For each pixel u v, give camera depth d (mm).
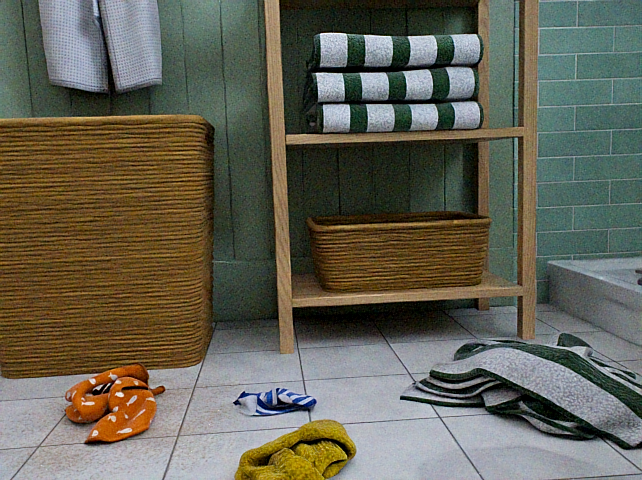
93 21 1364
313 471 712
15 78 1461
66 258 1152
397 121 1207
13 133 1102
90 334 1183
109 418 906
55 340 1179
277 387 1083
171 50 1484
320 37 1191
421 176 1573
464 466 779
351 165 1554
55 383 1151
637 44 1577
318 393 1047
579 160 1601
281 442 756
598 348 1243
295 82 1518
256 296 1567
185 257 1174
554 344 971
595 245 1633
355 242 1278
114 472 798
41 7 1373
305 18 1501
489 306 1625
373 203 1571
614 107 1592
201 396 1054
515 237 1611
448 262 1305
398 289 1310
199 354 1236
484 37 1504
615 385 866
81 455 850
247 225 1550
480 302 1586
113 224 1149
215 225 1543
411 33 1527
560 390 869
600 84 1581
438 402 975
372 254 1286
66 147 1114
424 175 1574
